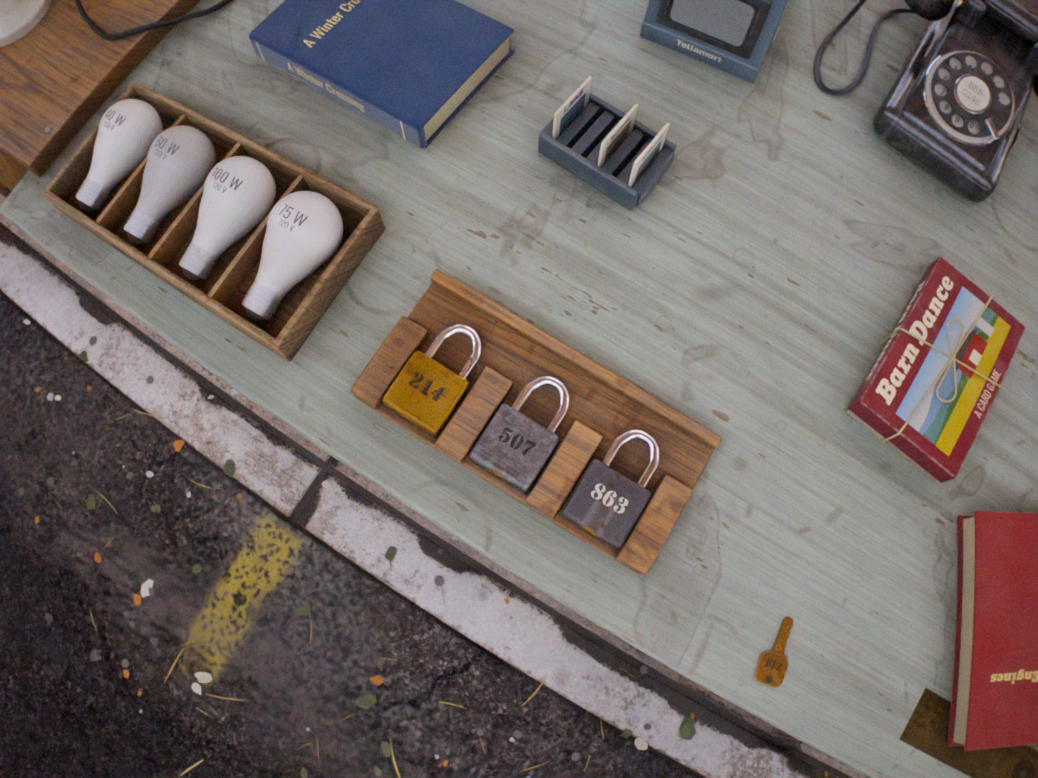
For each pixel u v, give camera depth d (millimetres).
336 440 548
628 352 568
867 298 582
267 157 580
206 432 1325
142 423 1328
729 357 567
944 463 511
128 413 1333
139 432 1323
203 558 1259
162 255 567
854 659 502
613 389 548
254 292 544
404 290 581
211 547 1265
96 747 1153
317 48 613
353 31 619
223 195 540
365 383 539
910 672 498
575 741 1178
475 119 627
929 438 517
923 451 514
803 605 514
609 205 603
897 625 508
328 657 1215
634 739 1184
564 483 520
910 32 670
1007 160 627
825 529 530
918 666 499
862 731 486
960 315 545
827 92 638
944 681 495
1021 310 582
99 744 1155
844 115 635
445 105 607
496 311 555
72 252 593
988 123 554
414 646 1223
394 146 619
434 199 604
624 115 599
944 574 519
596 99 603
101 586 1240
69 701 1175
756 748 1172
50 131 603
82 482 1294
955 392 524
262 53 634
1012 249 599
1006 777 470
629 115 566
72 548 1258
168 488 1294
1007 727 457
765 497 537
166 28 655
